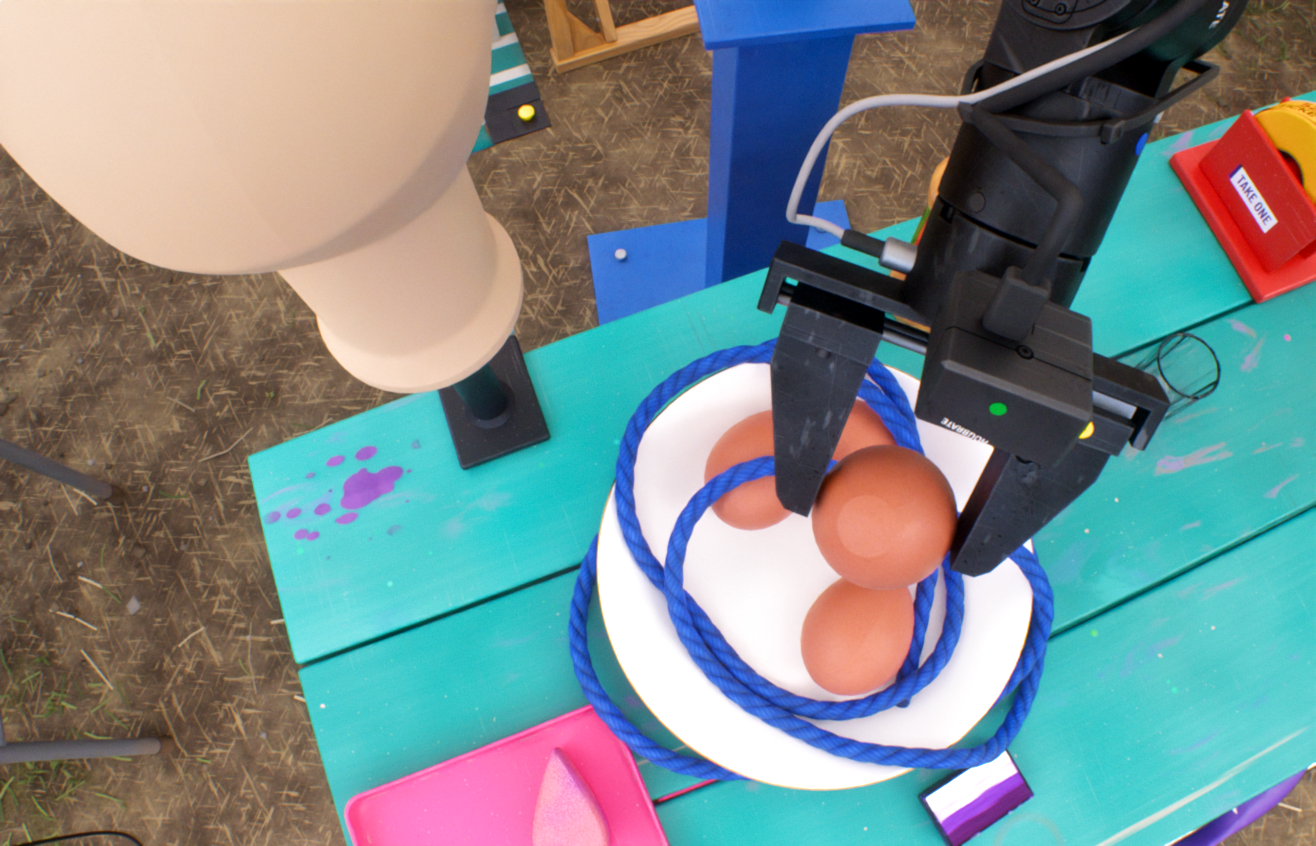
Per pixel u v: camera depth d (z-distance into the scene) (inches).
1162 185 23.81
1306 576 20.24
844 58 27.93
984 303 9.04
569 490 21.47
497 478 21.60
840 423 12.63
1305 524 20.65
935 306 11.10
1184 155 23.59
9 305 56.60
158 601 49.91
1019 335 8.64
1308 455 21.21
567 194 57.66
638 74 60.63
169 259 7.71
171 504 51.78
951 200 10.71
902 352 22.36
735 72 28.01
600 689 19.02
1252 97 59.50
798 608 20.01
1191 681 19.58
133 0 5.60
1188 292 22.74
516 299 15.57
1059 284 10.50
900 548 12.68
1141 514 20.89
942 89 59.78
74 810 46.09
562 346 22.63
